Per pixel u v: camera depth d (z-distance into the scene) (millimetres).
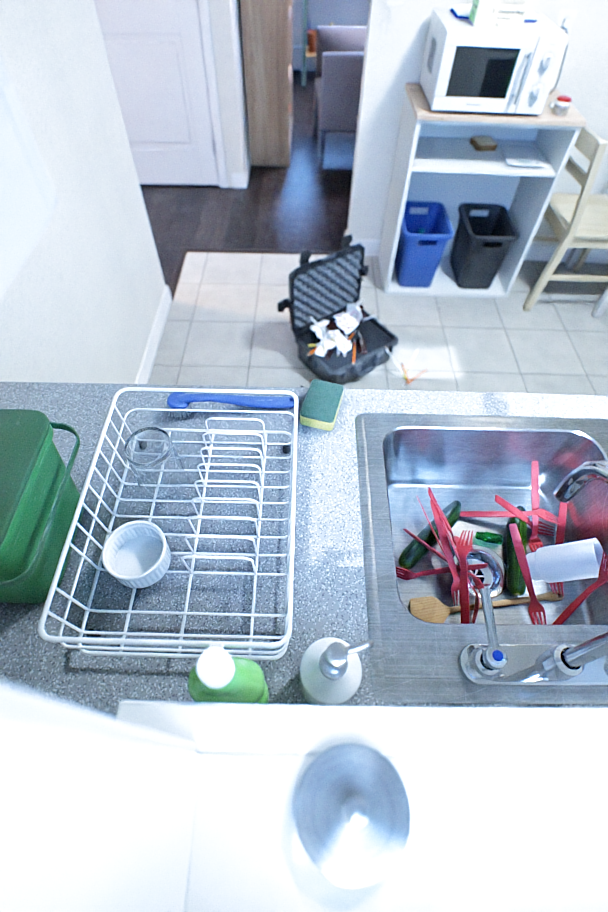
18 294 1176
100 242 1647
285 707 414
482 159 2112
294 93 4415
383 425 870
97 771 182
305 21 4126
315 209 3119
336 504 774
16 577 576
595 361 2301
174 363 2243
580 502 898
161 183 3273
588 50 1976
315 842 348
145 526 677
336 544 732
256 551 677
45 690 604
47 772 145
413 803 374
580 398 922
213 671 414
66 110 1377
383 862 342
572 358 2310
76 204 1462
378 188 2491
